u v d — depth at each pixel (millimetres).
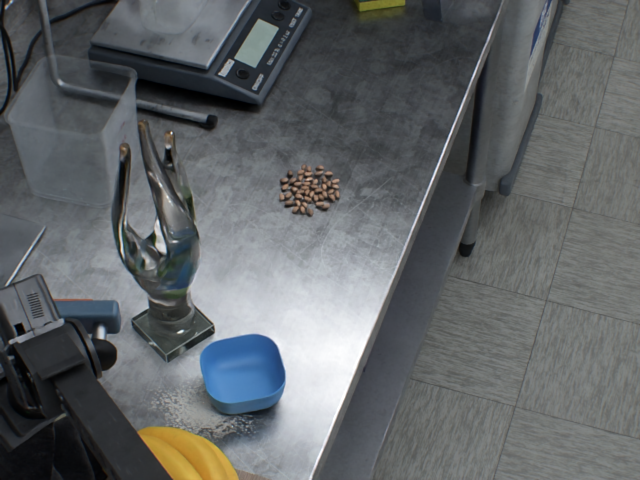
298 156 1867
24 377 1135
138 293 1688
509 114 2753
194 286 1697
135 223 1774
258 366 1600
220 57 1951
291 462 1512
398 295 2540
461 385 2687
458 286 2872
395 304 2524
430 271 2583
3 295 1179
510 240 2968
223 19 1990
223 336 1641
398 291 2547
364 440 2307
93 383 1063
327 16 2093
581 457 2563
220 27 1976
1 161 1858
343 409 1584
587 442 2588
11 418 1248
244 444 1529
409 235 1763
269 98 1953
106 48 1967
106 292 1689
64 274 1710
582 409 2644
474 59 2021
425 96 1959
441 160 1869
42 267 1718
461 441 2591
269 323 1656
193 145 1882
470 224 2843
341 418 1586
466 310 2825
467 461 2558
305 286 1699
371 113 1931
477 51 2035
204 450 1438
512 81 2682
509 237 2975
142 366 1607
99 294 1687
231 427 1545
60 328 1128
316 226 1772
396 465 2551
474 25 2081
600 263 2921
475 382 2692
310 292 1692
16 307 1180
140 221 1777
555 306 2834
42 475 1381
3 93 1962
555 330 2787
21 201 1803
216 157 1865
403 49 2036
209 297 1685
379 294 1690
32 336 1166
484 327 2793
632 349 2751
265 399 1525
